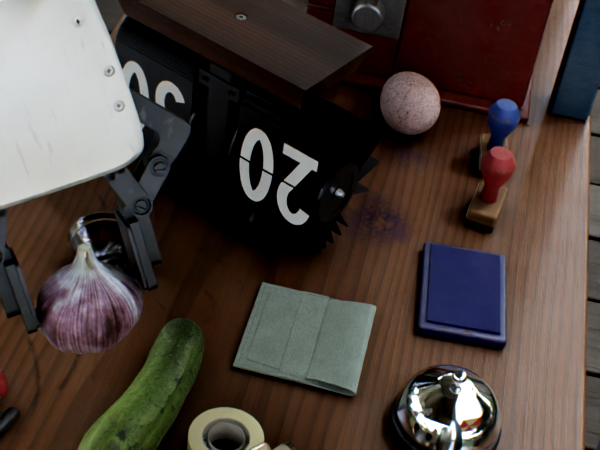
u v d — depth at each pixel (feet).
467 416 2.871
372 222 3.595
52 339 2.023
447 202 3.710
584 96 4.072
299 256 3.442
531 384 3.170
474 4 3.902
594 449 6.690
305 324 3.210
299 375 3.071
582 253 3.601
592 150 8.871
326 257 3.453
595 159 8.790
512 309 3.380
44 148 1.897
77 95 1.888
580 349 3.291
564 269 3.536
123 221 2.040
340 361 3.116
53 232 3.397
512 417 3.074
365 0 3.897
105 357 3.066
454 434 2.861
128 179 1.995
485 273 3.414
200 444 2.808
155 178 2.030
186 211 3.533
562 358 3.256
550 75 4.337
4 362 3.013
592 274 7.813
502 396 3.125
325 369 3.090
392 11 3.947
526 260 3.547
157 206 3.535
